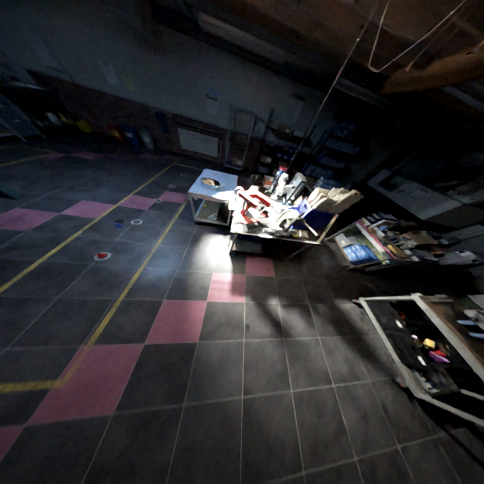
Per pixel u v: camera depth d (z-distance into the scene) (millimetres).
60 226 1670
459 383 1482
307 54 2086
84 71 2970
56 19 2425
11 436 748
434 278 2881
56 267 1357
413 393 1232
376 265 2176
